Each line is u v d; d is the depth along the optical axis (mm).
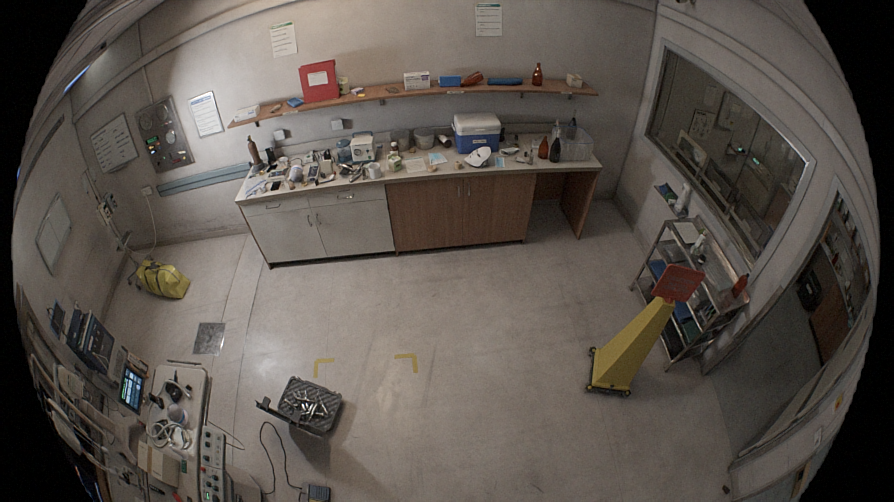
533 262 3212
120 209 2877
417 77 2431
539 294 2963
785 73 968
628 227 3522
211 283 3061
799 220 1196
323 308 2891
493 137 2739
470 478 1934
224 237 3526
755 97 1392
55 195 1539
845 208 1468
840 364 653
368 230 2988
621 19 2263
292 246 3007
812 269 2410
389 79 2603
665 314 1654
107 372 1748
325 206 2740
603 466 1896
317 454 2019
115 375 1869
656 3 2083
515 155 2823
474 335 2711
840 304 1523
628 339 1934
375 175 2595
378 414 2264
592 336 2650
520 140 3000
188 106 2336
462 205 2913
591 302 2881
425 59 2513
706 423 1942
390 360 2567
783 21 679
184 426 1332
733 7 1180
